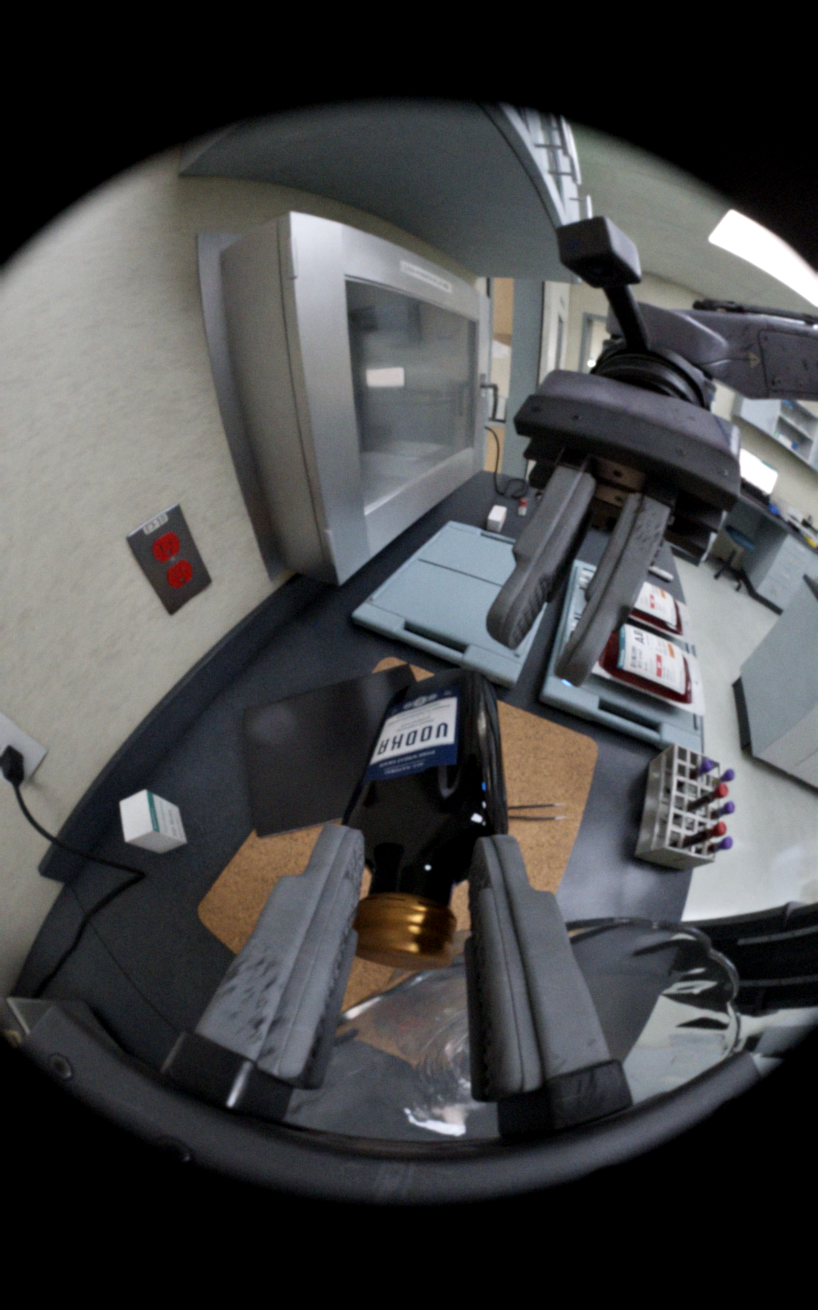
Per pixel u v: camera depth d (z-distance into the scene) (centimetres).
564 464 10.1
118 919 19.1
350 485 36.4
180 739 36.9
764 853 68.5
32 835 16.3
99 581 22.6
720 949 22.2
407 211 17.0
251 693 42.0
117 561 23.9
